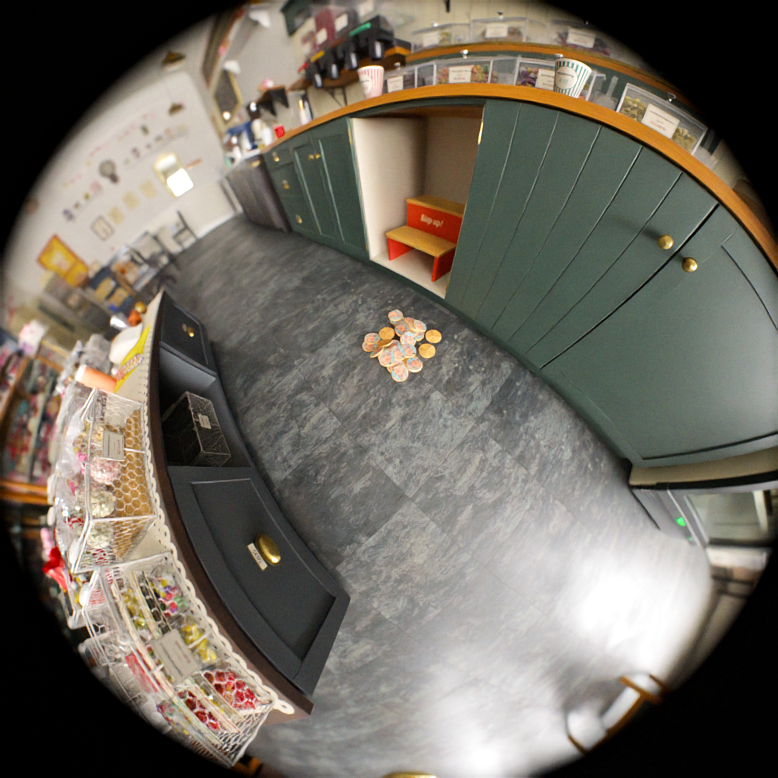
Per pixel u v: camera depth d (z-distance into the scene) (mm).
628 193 122
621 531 408
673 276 136
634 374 336
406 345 828
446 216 674
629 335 303
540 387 729
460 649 325
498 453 632
